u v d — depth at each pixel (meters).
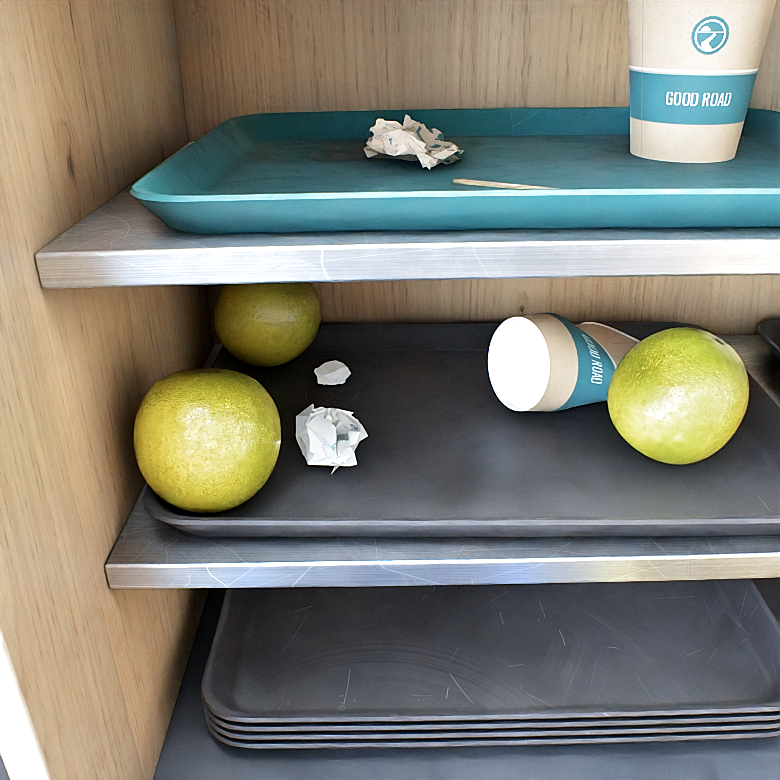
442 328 0.620
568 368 0.487
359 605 0.561
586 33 0.544
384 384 0.563
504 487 0.443
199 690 0.527
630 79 0.456
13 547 0.302
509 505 0.427
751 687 0.484
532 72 0.556
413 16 0.540
